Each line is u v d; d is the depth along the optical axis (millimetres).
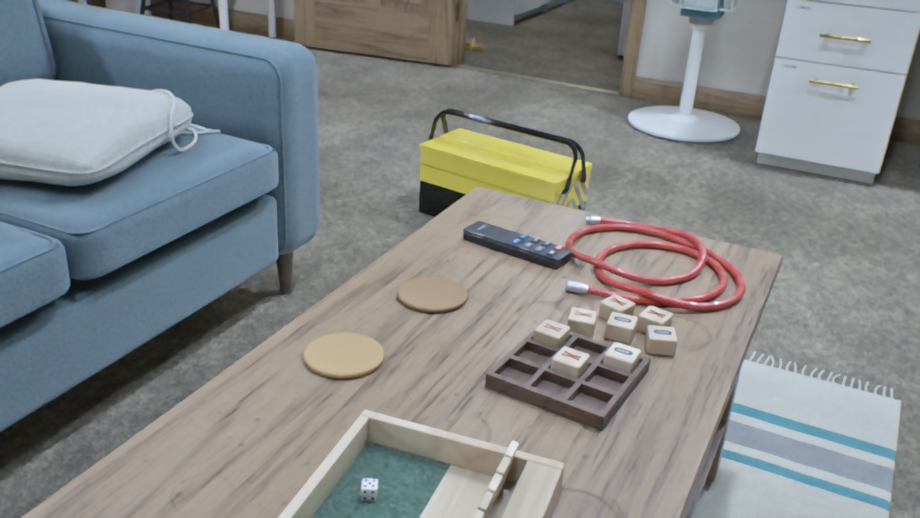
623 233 1515
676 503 913
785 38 2984
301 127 1932
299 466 934
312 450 958
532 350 1146
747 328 1245
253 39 1926
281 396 1043
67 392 1768
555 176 2392
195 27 1998
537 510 834
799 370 1979
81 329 1524
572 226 1531
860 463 1688
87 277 1496
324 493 874
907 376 1981
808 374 1966
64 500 873
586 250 1447
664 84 3848
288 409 1021
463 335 1188
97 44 2015
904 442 1763
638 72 3888
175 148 1737
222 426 988
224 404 1024
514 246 1405
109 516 856
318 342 1140
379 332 1184
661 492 927
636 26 3805
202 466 927
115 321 1592
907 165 3274
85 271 1478
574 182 2439
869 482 1640
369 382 1078
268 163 1838
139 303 1636
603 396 1054
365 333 1179
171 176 1664
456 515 870
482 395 1066
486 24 5175
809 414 1821
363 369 1088
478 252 1419
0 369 1394
